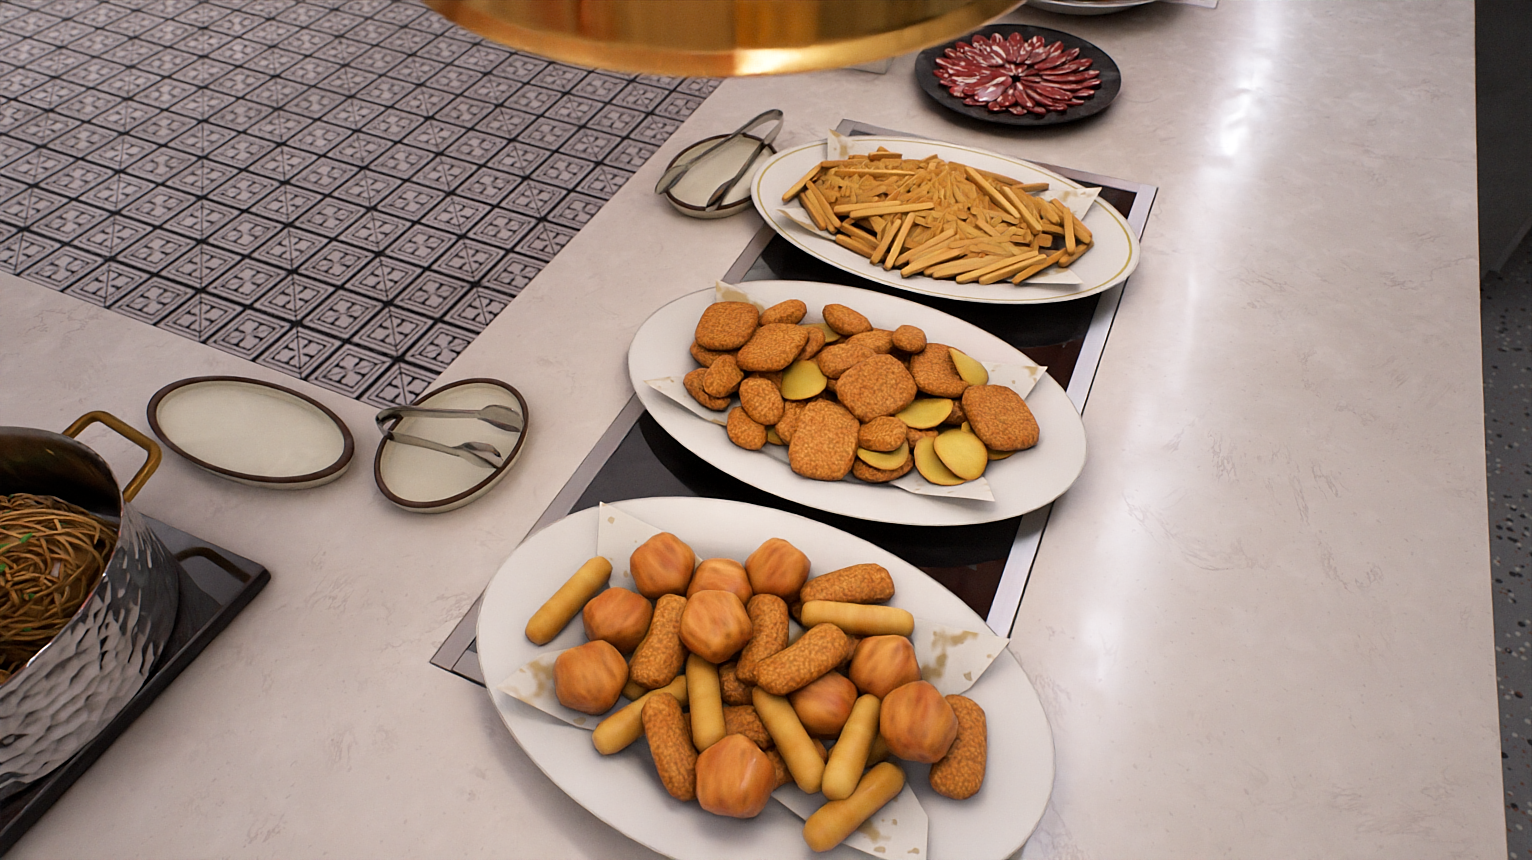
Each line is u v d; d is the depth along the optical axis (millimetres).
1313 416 910
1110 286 992
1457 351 965
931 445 847
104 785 689
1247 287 1036
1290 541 815
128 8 3515
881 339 923
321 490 864
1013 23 1449
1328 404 920
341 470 862
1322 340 979
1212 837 655
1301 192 1149
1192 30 1423
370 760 697
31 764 655
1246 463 872
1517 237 2189
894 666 682
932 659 717
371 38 3368
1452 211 1118
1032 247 1022
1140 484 858
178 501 858
